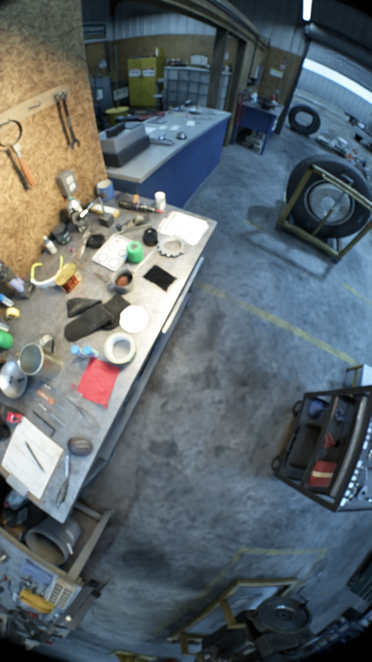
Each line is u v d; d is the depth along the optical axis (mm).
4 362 658
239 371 1603
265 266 1971
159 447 1375
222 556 996
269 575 842
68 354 703
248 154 2872
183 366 1599
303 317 1799
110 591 725
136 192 1106
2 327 666
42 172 605
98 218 871
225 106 2236
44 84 308
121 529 1084
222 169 2579
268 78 2304
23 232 685
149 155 1101
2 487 905
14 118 324
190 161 1544
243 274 1917
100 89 2710
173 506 1200
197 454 1367
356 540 858
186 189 1827
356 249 2240
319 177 1490
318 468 865
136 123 950
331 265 2066
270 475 1302
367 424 668
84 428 617
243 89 1960
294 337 1724
